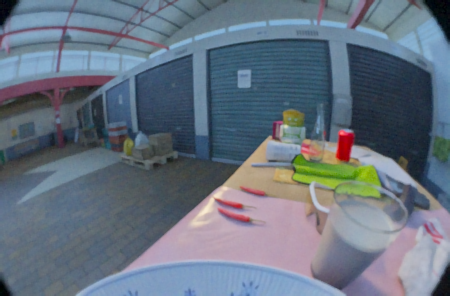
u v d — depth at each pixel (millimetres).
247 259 155
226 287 93
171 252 160
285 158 455
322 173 349
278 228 202
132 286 78
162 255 154
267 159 491
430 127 719
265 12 7024
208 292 91
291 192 302
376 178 241
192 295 88
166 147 2898
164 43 11239
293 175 372
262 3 6813
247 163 488
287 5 6170
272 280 90
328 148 647
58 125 4772
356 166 404
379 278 64
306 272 121
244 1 7240
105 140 4034
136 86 3462
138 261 142
